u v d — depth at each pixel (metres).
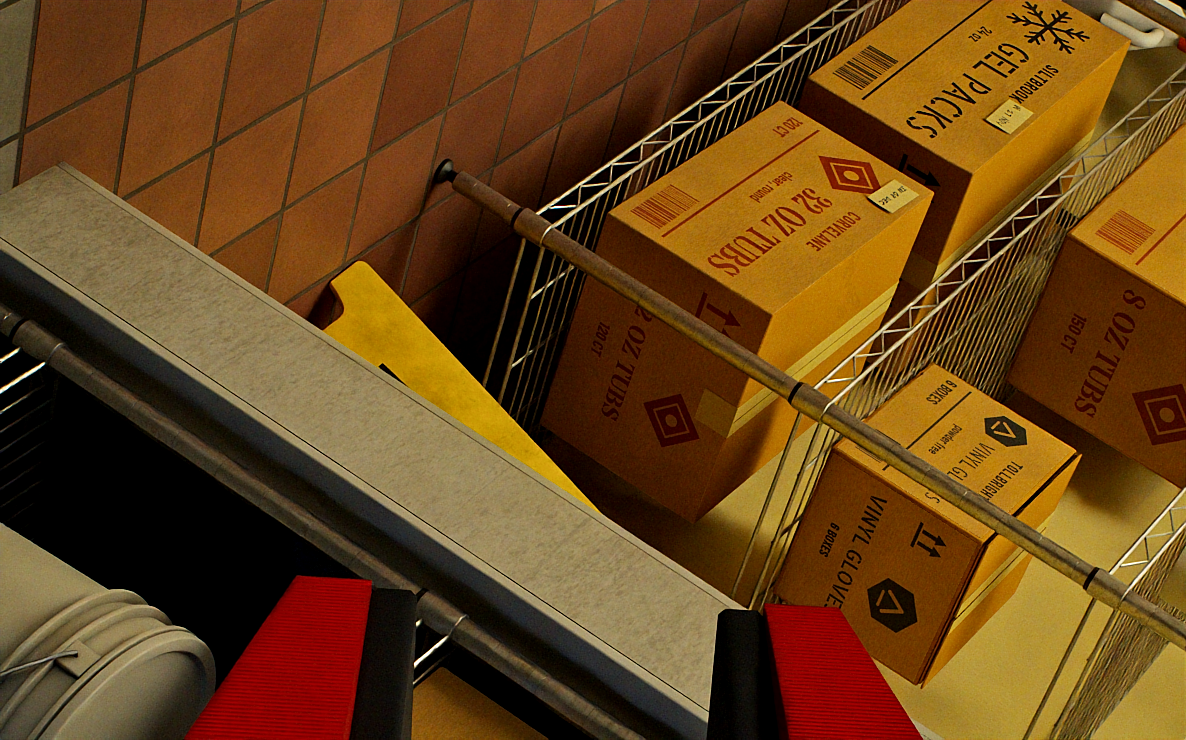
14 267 2.606
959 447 3.508
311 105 3.084
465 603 2.499
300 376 2.586
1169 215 3.971
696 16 3.899
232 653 2.725
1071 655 3.842
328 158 3.188
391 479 2.521
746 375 3.547
